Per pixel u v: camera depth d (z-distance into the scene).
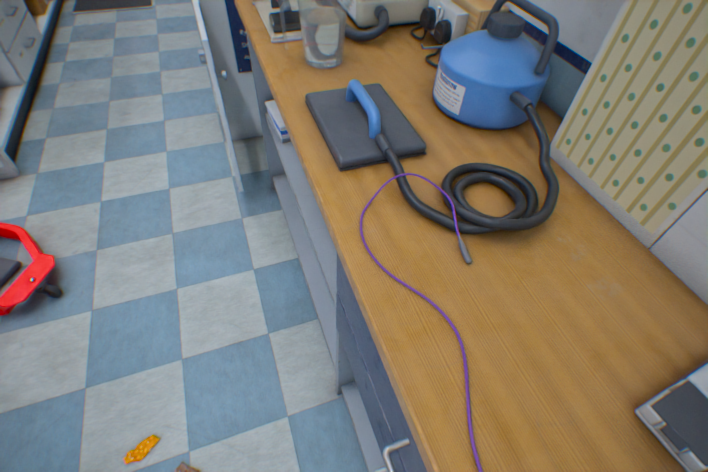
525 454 0.428
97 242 1.661
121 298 1.491
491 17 0.764
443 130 0.826
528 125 0.853
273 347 1.391
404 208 0.669
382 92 0.870
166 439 1.185
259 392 1.287
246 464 1.151
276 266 1.621
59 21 3.056
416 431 0.445
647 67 0.569
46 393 1.256
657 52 0.552
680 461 0.425
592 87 0.660
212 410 1.244
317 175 0.714
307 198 1.294
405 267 0.587
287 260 1.643
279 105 0.876
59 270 1.561
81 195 1.837
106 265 1.587
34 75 2.448
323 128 0.774
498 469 0.418
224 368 1.334
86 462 1.137
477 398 0.465
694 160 0.539
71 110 2.282
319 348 1.396
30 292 1.387
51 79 2.494
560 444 0.436
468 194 0.699
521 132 0.834
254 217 1.795
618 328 0.535
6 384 1.268
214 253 1.650
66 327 1.405
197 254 1.643
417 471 0.519
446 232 0.637
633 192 0.634
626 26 0.584
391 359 0.492
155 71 2.618
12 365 1.309
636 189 0.628
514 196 0.668
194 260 1.622
